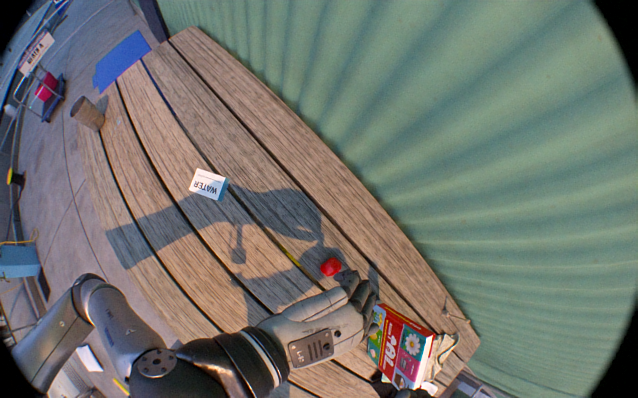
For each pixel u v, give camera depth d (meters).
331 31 0.232
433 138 0.247
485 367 0.657
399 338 0.290
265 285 0.391
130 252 0.331
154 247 0.350
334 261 0.404
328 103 0.389
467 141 0.211
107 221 0.324
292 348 0.126
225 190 0.408
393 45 0.193
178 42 0.446
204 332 0.339
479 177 0.222
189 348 0.086
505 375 0.460
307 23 0.253
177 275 0.353
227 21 0.377
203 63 0.450
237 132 0.436
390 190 0.435
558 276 0.131
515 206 0.181
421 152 0.290
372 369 0.393
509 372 0.396
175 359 0.074
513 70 0.093
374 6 0.160
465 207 0.272
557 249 0.129
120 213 0.339
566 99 0.056
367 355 0.400
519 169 0.159
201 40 0.463
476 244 0.310
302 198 0.440
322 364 0.376
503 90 0.117
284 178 0.440
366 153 0.429
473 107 0.162
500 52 0.097
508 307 0.282
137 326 0.100
